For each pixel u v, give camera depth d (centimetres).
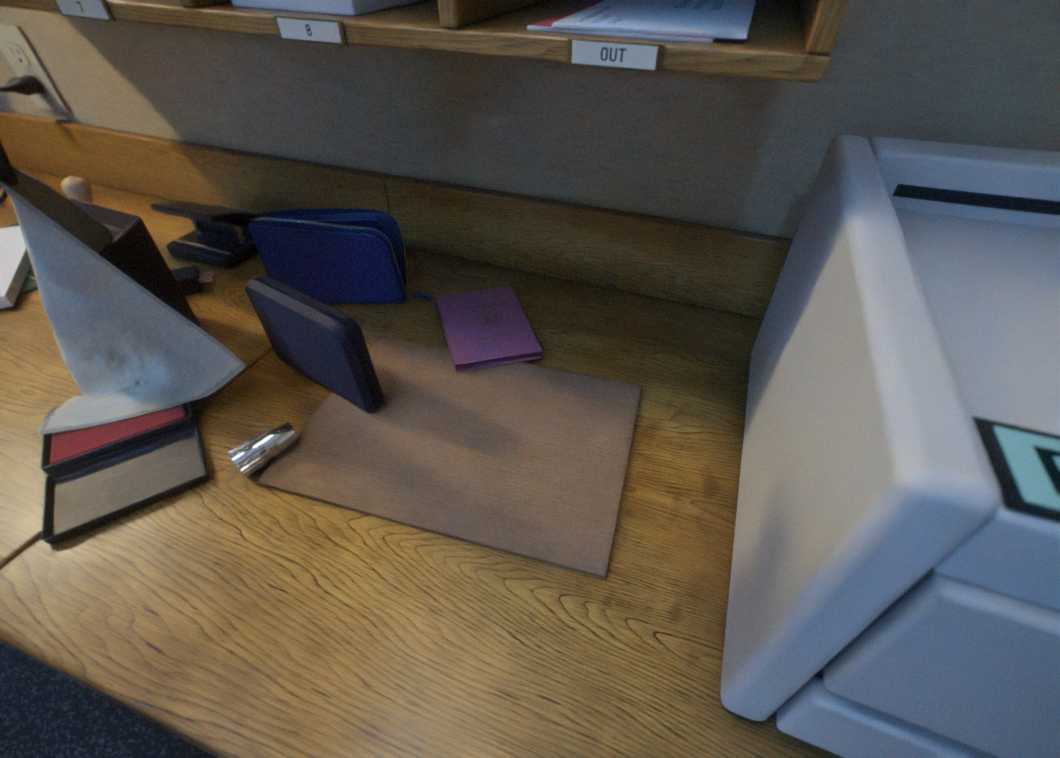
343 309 61.8
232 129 73.8
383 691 31.1
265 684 31.4
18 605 35.0
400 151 66.3
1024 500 15.1
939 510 15.1
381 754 28.8
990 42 41.2
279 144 72.5
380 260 57.2
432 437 46.0
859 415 19.6
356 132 66.8
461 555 37.9
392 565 37.3
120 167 84.6
